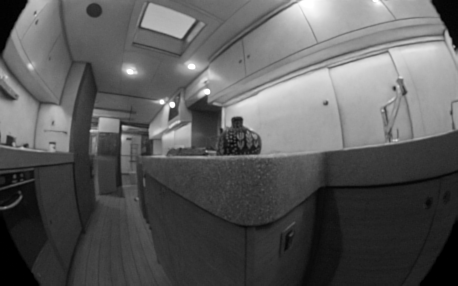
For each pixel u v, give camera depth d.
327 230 0.307
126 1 0.595
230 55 1.240
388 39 0.362
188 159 0.300
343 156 0.300
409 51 0.279
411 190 0.140
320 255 0.298
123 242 0.998
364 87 0.590
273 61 0.874
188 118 2.227
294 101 0.950
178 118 2.162
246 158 0.187
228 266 0.202
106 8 0.567
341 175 0.298
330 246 0.284
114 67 1.375
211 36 1.187
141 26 1.164
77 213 0.840
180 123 2.437
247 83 1.070
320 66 0.775
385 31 0.307
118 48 1.083
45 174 0.399
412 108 0.335
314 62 0.788
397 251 0.109
